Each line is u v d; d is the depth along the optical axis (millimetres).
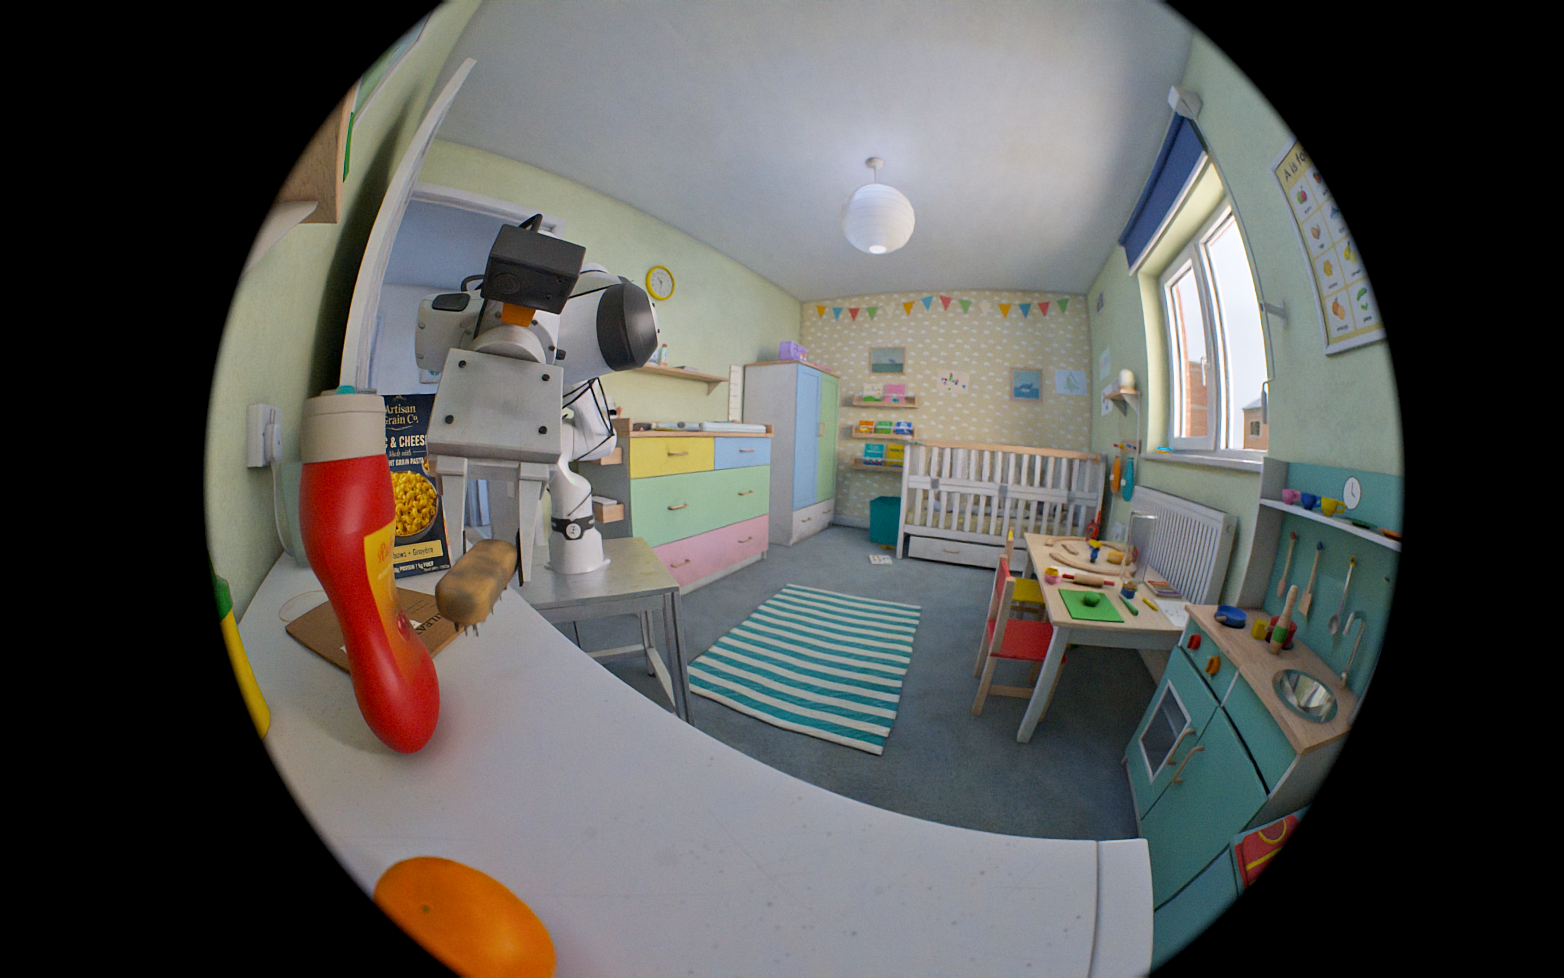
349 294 508
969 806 661
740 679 1256
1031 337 2744
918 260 2538
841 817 119
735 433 2170
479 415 175
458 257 1718
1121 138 711
